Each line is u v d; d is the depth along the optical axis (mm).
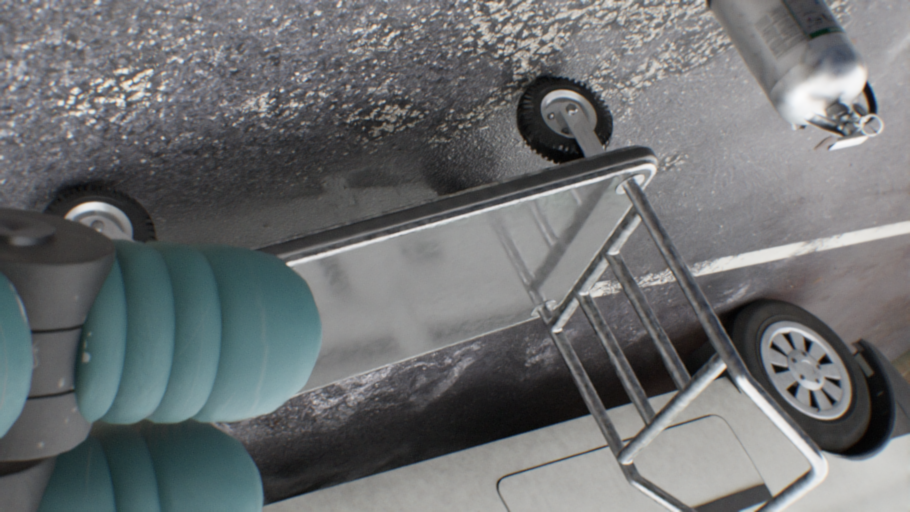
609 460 4304
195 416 102
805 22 2460
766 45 2482
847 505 4700
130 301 95
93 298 93
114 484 107
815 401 4984
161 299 96
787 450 4706
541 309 3132
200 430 113
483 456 4103
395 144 2784
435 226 2478
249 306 99
